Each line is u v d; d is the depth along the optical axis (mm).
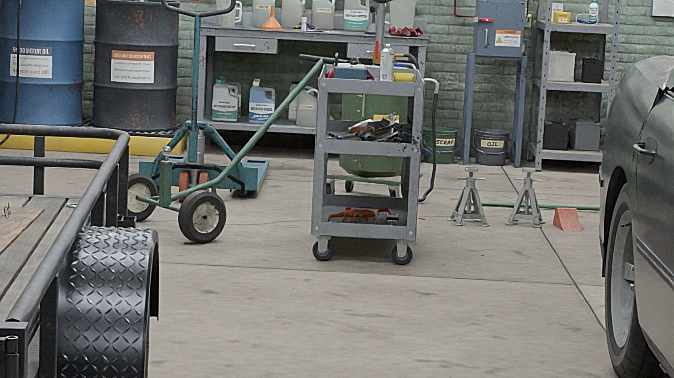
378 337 5817
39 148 5871
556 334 6006
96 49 10542
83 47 11139
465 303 6463
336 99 11164
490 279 6973
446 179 10032
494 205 9027
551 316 6306
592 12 10837
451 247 7693
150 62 10421
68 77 10524
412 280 6866
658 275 4547
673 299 4326
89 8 11097
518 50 10634
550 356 5666
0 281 4372
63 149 10413
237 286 6565
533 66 11103
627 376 5253
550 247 7829
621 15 11042
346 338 5777
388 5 11056
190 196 7409
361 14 10850
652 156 4801
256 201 8782
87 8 11097
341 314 6155
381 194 9270
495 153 10773
